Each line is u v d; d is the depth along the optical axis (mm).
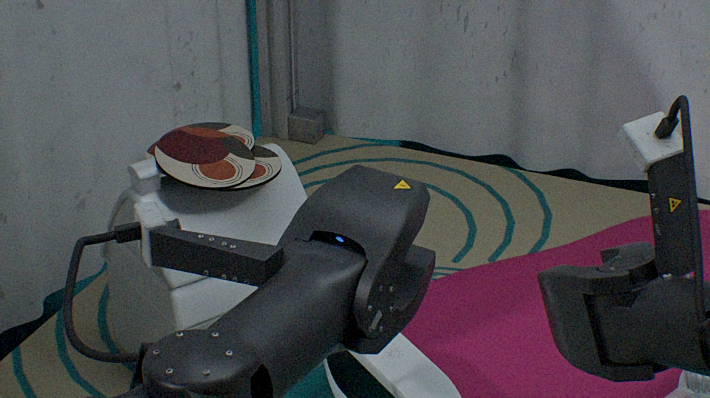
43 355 1442
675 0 1641
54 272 1540
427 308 1510
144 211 987
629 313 1006
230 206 1334
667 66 1683
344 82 1850
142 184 1297
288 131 1876
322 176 1786
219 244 956
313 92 1900
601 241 1632
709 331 913
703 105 1670
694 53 1648
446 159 1823
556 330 1102
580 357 1076
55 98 1463
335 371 1344
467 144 1826
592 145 1754
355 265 938
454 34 1765
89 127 1529
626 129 1001
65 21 1440
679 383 1356
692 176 947
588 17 1694
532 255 1606
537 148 1776
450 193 1741
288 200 1362
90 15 1502
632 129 1001
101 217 1590
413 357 1268
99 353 909
